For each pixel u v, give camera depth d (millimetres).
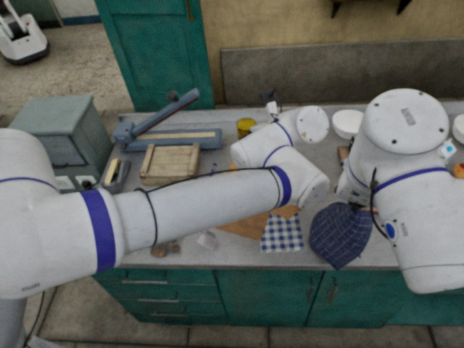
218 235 985
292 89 2701
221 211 565
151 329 1634
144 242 489
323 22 2285
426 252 356
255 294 1151
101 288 1808
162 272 1037
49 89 3356
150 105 2806
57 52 3951
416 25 2263
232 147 811
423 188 376
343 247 804
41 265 385
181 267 945
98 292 1793
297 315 1321
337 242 813
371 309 1224
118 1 2131
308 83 2648
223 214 571
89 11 4345
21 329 754
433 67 2475
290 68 2550
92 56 3782
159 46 2329
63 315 1719
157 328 1635
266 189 629
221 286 1106
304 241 945
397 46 2361
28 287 384
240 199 589
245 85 2694
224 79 2659
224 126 1335
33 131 1131
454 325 1403
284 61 2506
